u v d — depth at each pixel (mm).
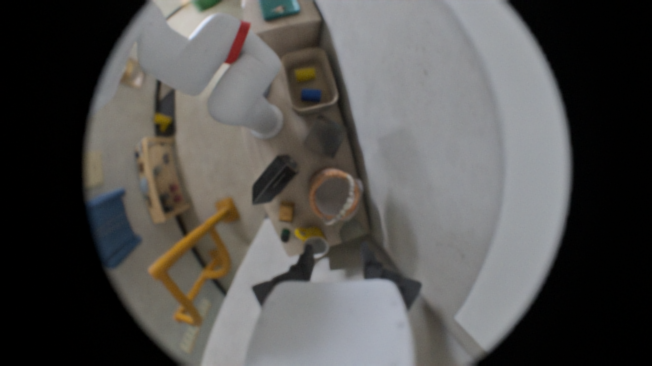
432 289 215
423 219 243
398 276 103
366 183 532
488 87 70
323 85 515
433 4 67
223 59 174
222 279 1345
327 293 85
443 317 153
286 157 423
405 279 101
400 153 275
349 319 59
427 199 223
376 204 486
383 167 366
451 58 97
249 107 245
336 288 90
